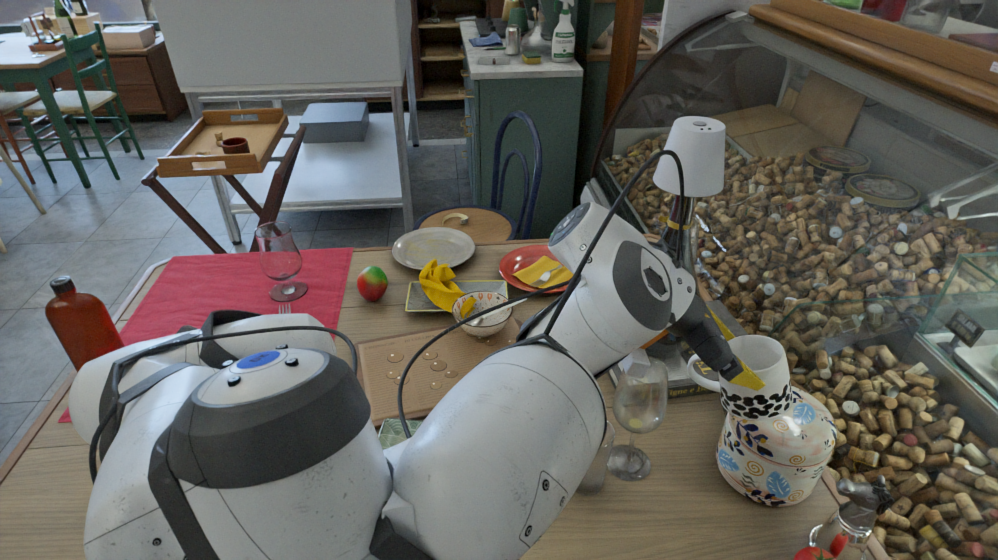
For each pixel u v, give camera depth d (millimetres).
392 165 3271
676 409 1036
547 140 2583
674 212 981
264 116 2137
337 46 2492
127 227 3178
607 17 2564
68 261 2891
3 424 2013
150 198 3474
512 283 1325
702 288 1346
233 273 1406
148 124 4561
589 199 2493
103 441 454
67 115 3781
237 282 1373
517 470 324
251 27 2421
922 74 1353
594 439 395
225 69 2507
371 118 3937
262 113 2131
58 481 916
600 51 2679
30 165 3896
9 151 4106
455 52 4709
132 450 371
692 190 908
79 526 851
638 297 574
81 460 949
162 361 526
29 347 2350
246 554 291
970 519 1000
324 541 298
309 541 294
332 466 300
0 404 2091
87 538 338
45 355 2310
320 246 3000
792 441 805
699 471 926
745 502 879
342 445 302
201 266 1432
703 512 865
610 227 641
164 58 4540
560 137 2580
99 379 542
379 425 995
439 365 1117
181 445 293
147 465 354
